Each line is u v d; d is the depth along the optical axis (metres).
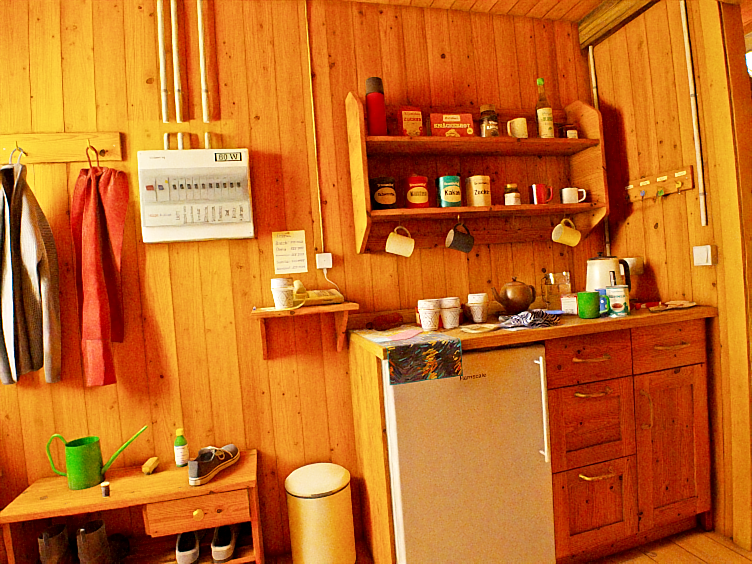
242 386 1.780
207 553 1.546
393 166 1.940
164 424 1.706
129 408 1.676
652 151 1.879
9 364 1.510
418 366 1.342
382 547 1.533
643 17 1.849
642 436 1.591
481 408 1.415
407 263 1.952
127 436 1.673
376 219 1.829
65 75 1.625
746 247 1.529
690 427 1.658
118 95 1.672
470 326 1.605
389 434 1.408
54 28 1.614
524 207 1.853
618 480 1.574
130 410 1.677
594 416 1.548
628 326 1.540
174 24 1.693
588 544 1.533
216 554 1.476
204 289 1.747
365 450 1.689
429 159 1.981
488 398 1.422
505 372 1.437
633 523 1.582
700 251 1.659
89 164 1.615
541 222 2.117
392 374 1.322
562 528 1.506
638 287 2.016
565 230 1.952
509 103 2.081
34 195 1.537
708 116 1.618
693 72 1.657
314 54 1.858
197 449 1.736
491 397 1.424
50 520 1.588
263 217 1.804
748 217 1.533
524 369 1.454
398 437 1.347
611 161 2.111
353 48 1.899
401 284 1.945
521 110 2.081
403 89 1.953
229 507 1.479
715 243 1.638
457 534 1.393
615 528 1.562
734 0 1.507
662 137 1.823
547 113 1.964
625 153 2.024
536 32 2.122
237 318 1.777
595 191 2.001
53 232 1.615
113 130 1.667
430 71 1.985
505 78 2.077
